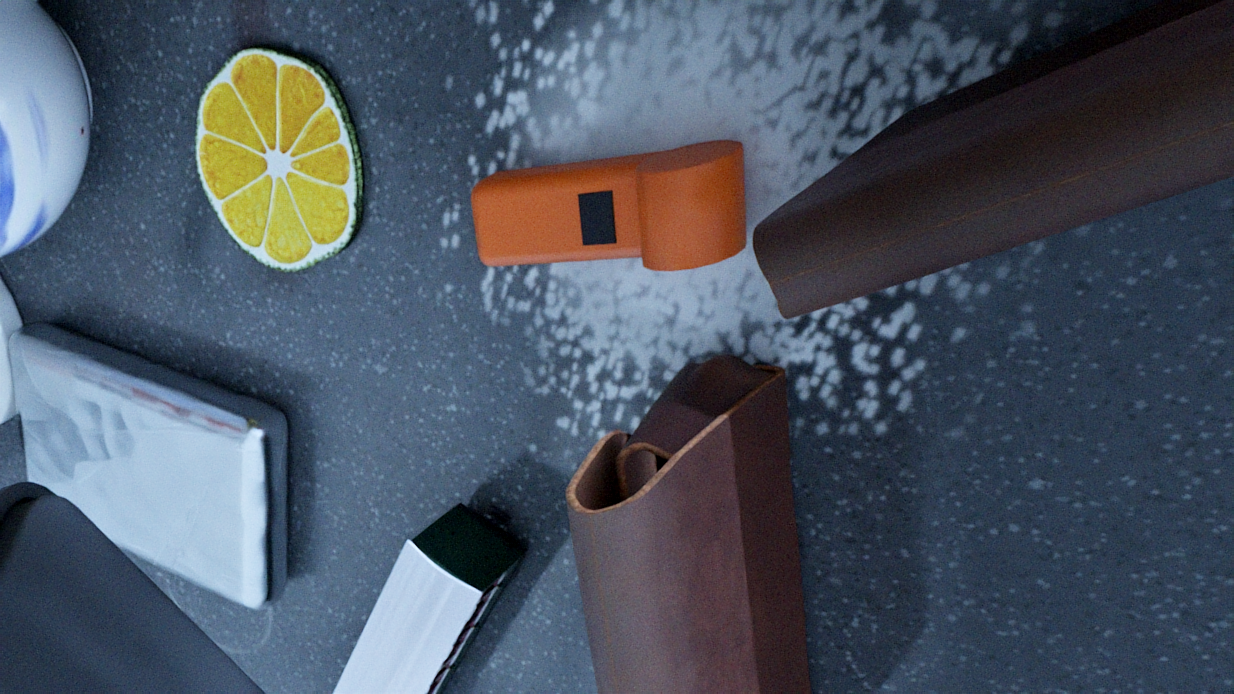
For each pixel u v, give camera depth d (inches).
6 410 20.64
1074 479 11.36
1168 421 10.75
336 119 14.27
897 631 12.98
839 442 12.44
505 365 14.42
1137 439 10.94
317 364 16.28
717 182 11.36
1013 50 10.26
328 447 16.84
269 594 18.10
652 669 11.53
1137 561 11.37
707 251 11.61
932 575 12.49
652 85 11.99
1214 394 10.49
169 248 17.07
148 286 17.69
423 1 13.10
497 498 15.39
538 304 13.80
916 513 12.31
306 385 16.58
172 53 15.52
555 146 12.85
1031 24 10.12
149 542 19.01
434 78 13.39
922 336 11.55
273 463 16.85
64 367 18.44
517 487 15.11
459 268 14.23
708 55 11.58
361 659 16.48
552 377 14.10
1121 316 10.61
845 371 12.09
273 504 17.23
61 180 15.96
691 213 11.48
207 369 17.69
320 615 18.58
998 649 12.45
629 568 11.12
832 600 13.25
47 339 18.76
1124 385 10.81
